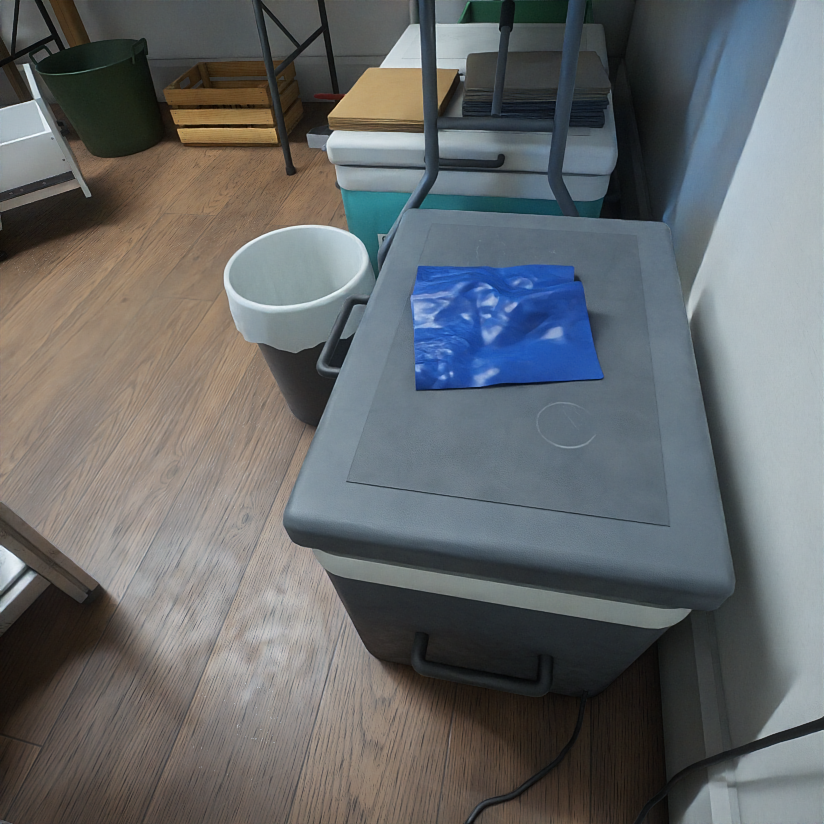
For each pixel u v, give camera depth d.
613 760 0.707
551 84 1.002
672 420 0.534
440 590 0.531
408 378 0.592
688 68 1.053
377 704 0.769
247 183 1.836
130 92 1.919
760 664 0.529
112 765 0.735
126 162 2.017
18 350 1.333
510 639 0.613
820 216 0.512
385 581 0.541
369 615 0.646
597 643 0.569
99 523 0.992
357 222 1.196
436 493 0.495
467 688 0.776
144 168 1.971
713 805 0.551
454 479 0.503
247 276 0.974
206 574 0.915
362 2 1.996
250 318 0.872
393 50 1.410
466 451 0.523
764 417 0.586
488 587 0.503
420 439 0.536
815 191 0.526
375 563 0.515
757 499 0.580
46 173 1.537
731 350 0.698
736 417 0.660
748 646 0.558
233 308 0.889
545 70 1.048
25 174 1.511
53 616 0.880
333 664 0.808
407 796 0.695
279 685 0.793
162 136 2.132
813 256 0.518
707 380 0.774
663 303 0.650
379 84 1.175
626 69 1.876
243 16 2.107
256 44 2.178
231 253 1.556
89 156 2.079
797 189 0.564
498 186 1.064
